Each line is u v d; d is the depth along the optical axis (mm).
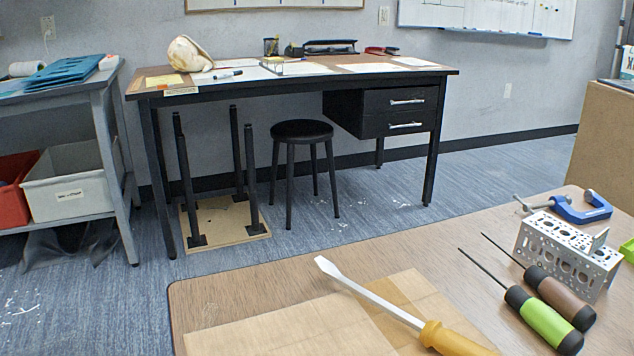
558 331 303
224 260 1606
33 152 1578
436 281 406
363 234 1808
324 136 1710
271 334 331
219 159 2123
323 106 2059
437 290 386
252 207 1722
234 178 2204
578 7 2726
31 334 1121
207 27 1804
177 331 333
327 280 408
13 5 1370
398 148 2575
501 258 440
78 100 1188
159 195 1448
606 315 340
